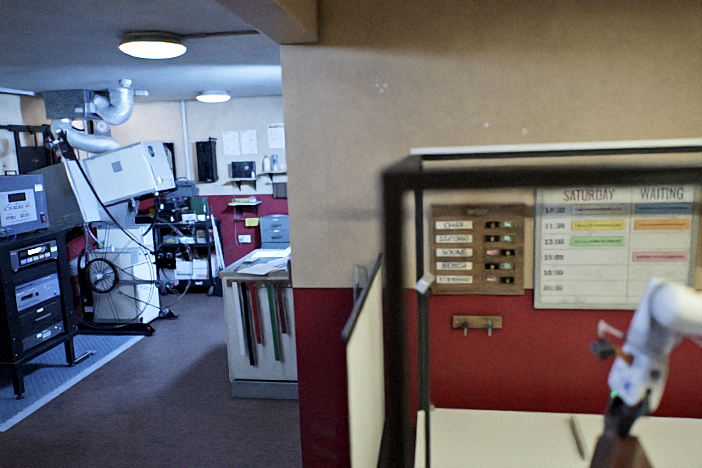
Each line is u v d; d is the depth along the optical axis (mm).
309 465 2212
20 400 3796
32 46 3113
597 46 1800
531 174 583
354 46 1914
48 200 5032
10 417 3554
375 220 2005
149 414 3540
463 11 1843
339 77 1939
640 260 1878
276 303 3647
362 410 1401
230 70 4307
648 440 1709
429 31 1869
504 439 1744
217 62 3898
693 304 891
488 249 1947
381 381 1948
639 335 997
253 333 3708
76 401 3765
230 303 3696
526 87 1853
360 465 1349
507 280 1935
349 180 1995
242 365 3760
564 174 578
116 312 5067
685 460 1597
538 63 1835
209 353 4574
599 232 1885
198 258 6680
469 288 1980
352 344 1236
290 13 1531
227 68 4197
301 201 2035
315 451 2198
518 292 1956
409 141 1940
